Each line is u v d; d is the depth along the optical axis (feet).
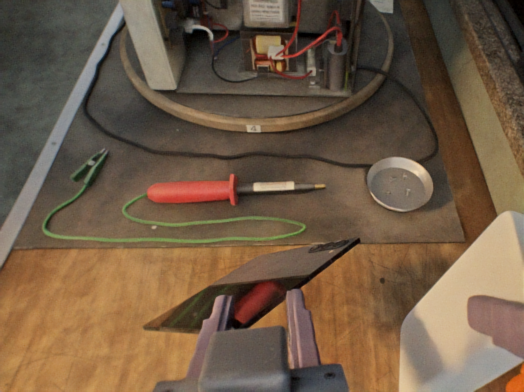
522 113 1.956
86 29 7.664
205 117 2.233
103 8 8.133
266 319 1.741
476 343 0.693
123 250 1.873
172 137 2.300
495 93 2.083
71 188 2.035
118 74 2.582
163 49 2.025
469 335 0.723
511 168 2.052
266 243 1.946
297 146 2.343
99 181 2.076
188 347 1.644
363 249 1.986
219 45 2.522
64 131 2.255
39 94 6.512
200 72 2.351
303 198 2.124
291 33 2.186
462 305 0.780
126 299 1.738
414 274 1.930
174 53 2.186
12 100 6.377
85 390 1.514
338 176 2.235
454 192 2.254
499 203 2.175
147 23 1.900
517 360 0.680
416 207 2.102
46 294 1.716
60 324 1.648
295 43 2.234
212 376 0.460
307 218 2.051
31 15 7.766
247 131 2.277
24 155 5.749
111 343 1.623
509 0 2.457
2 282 1.733
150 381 1.554
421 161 2.331
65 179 2.064
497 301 0.568
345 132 2.447
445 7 2.982
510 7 2.405
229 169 2.198
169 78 2.162
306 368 0.590
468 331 0.730
